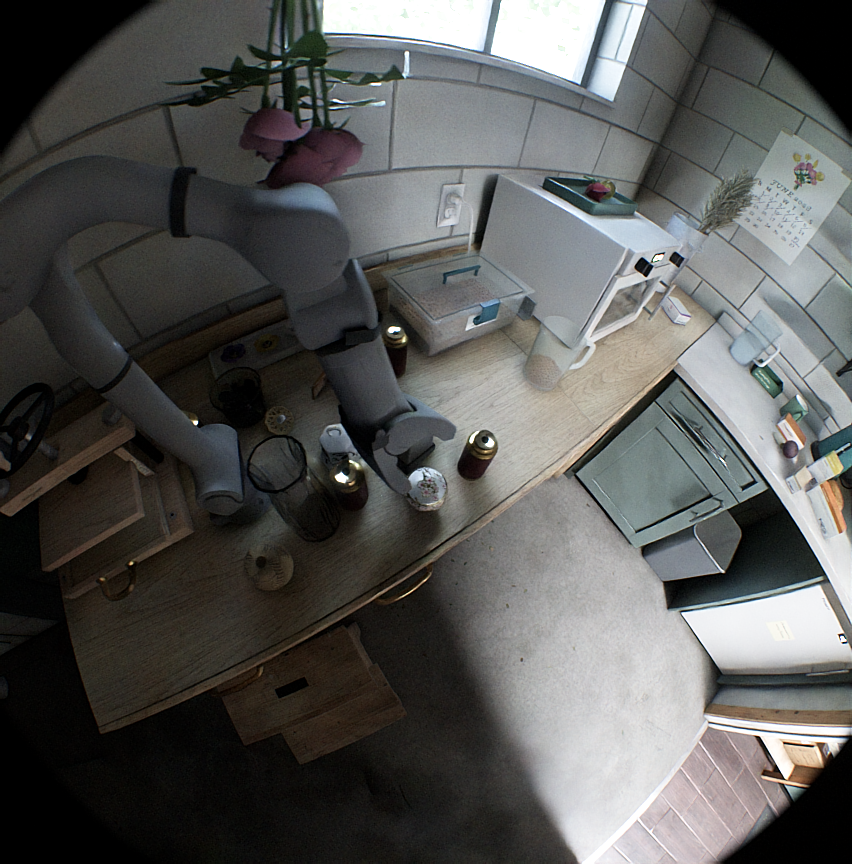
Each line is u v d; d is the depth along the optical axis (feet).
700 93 1.960
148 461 1.451
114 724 0.813
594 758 2.957
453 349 2.326
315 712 1.990
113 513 1.105
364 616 3.838
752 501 3.862
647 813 2.362
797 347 2.588
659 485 3.613
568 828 2.363
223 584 1.339
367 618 3.830
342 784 2.618
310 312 0.784
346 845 2.122
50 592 2.674
